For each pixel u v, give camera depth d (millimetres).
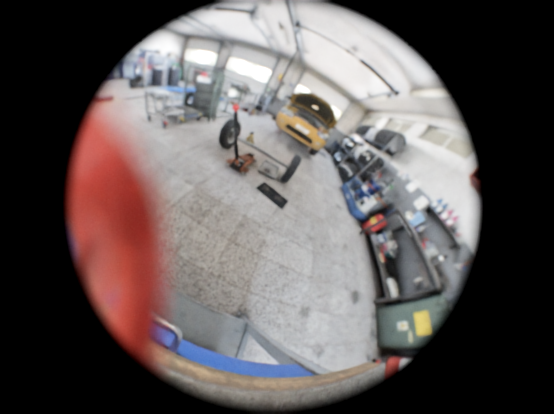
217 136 1860
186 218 840
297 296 846
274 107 5958
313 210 1747
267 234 1113
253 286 767
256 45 3539
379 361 472
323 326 734
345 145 4428
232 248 879
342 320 820
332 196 2466
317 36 1585
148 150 999
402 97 1739
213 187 1159
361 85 2819
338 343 649
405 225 1240
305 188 2075
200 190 1061
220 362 96
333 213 2000
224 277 722
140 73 2651
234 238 939
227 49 3880
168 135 1309
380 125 3353
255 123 3460
